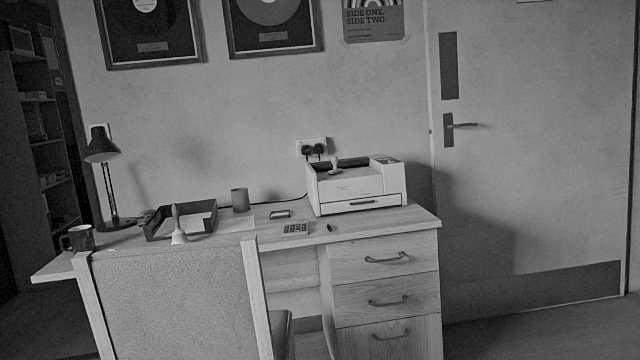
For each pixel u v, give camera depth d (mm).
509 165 2144
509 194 2172
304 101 2119
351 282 1610
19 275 3249
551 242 2252
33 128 3418
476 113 2073
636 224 2340
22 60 3400
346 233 1553
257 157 2140
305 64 2087
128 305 1058
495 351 2017
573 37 2065
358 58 2113
